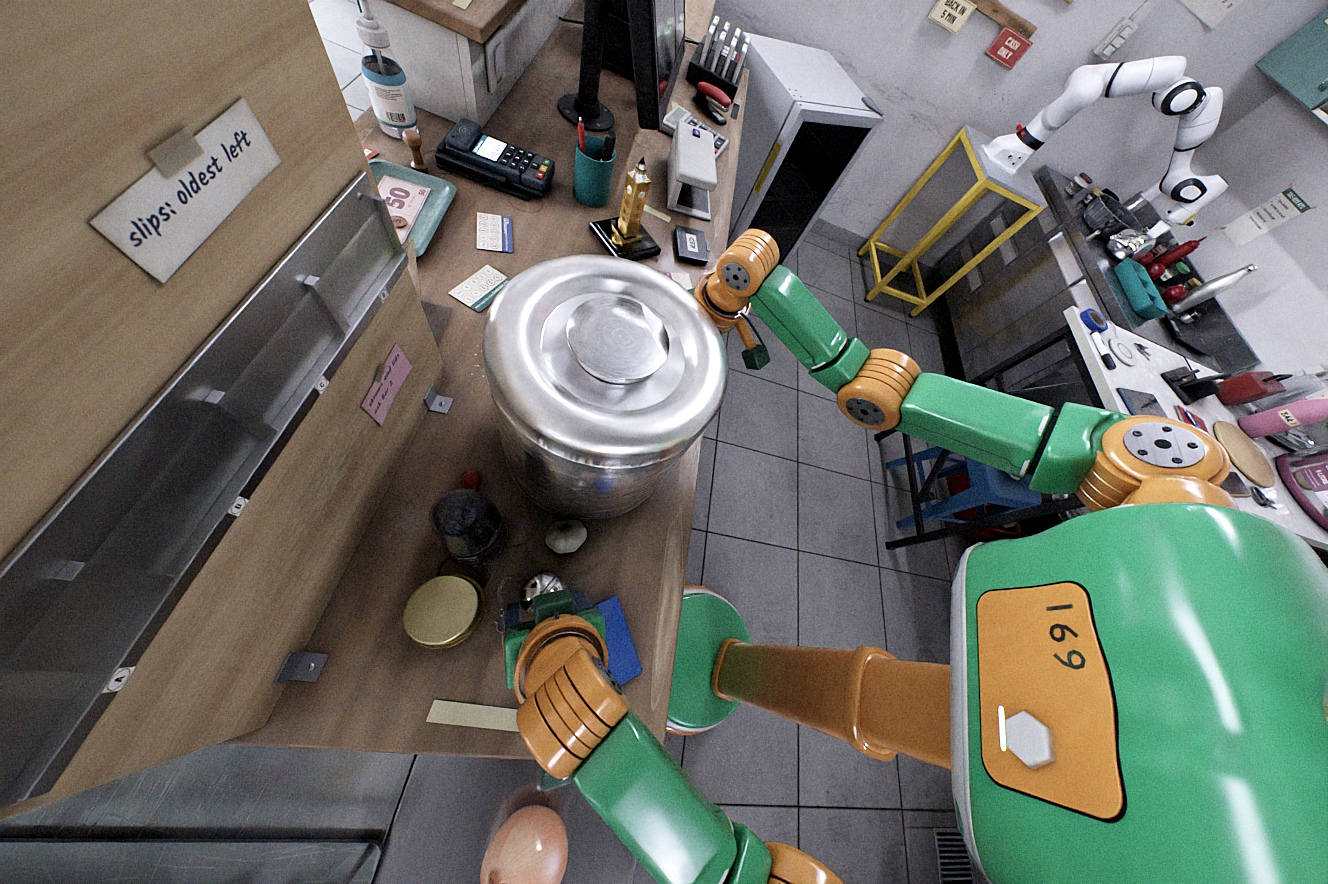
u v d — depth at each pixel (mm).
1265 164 1813
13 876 325
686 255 813
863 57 1890
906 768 1424
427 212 662
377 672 413
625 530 557
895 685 603
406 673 420
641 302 422
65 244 160
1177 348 1680
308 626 397
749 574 1532
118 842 340
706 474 1651
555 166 817
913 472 1772
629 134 946
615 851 453
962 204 1955
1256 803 184
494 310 348
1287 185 1733
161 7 169
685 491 612
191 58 184
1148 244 1773
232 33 197
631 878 448
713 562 1505
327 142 268
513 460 444
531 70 924
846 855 1253
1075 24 1720
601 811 235
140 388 199
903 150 2207
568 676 255
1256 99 1864
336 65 1910
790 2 1759
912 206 2466
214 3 186
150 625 224
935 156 2215
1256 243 1776
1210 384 1226
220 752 389
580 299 397
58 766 197
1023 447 356
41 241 153
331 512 384
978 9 1702
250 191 226
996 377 1503
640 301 422
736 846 257
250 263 237
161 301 198
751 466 1740
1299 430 1417
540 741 231
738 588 1495
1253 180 1836
